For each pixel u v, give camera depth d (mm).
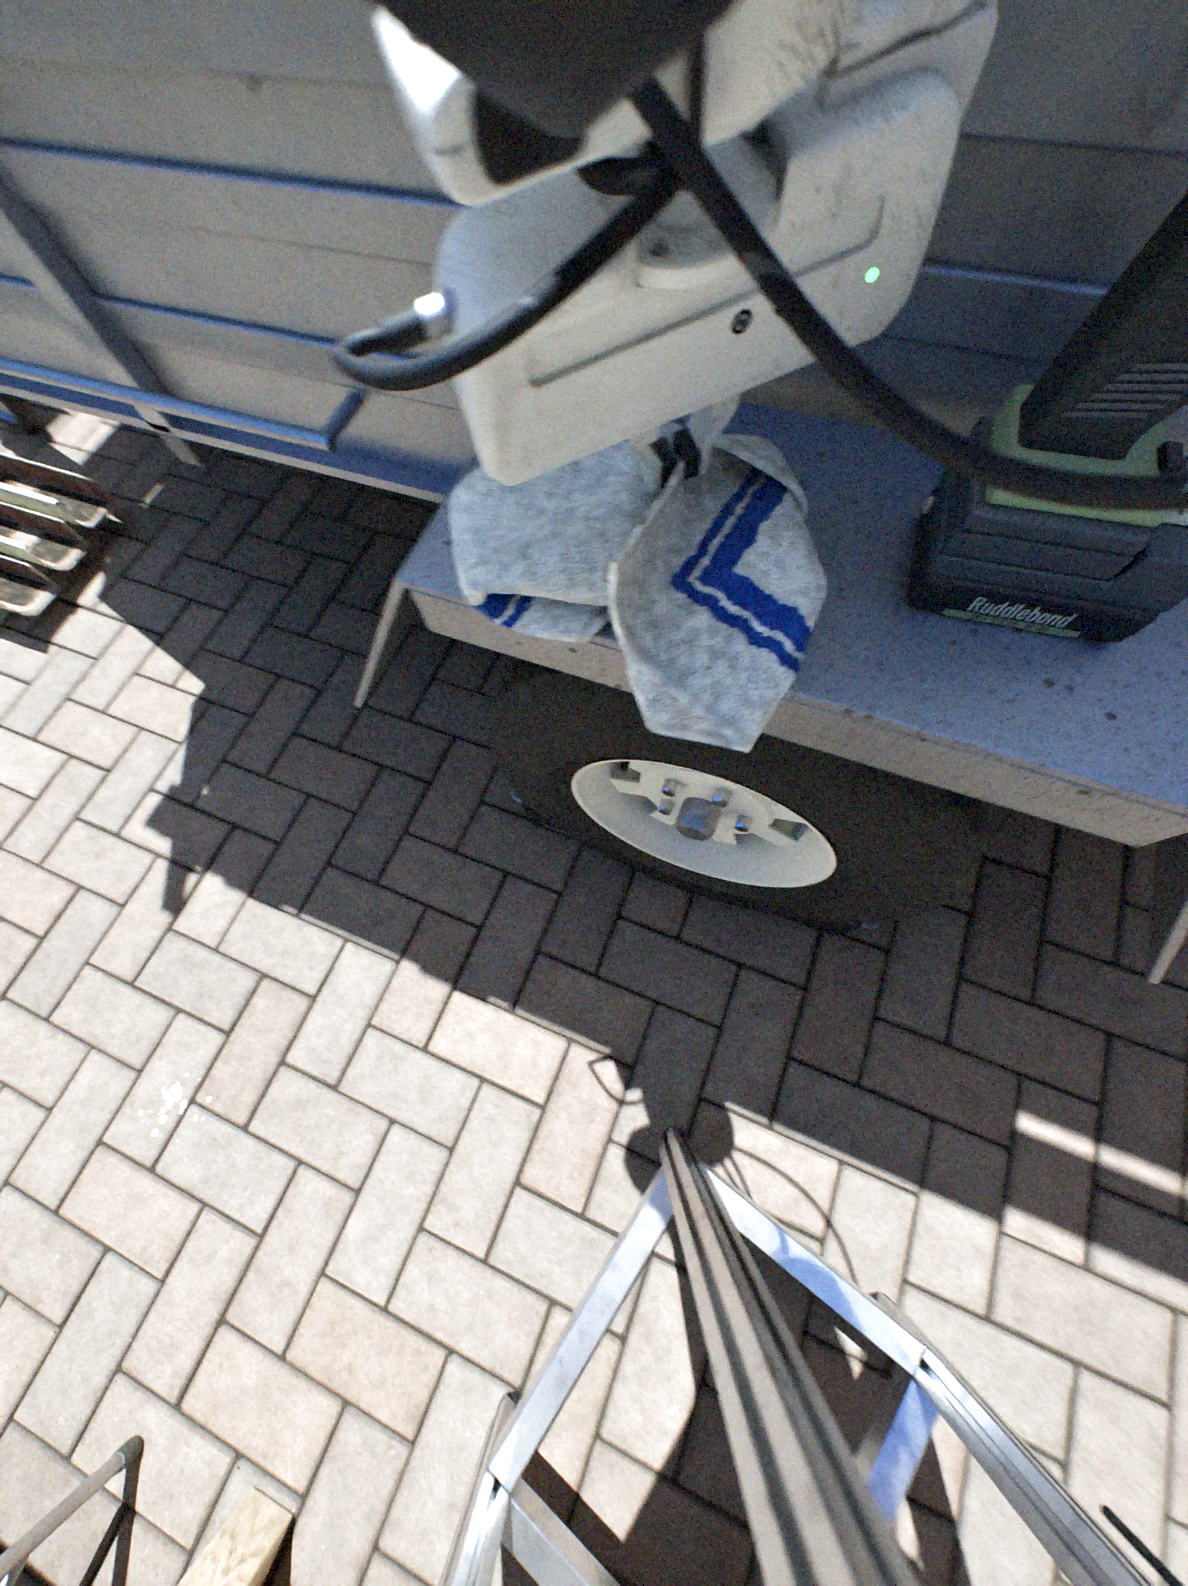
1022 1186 761
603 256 136
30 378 572
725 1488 677
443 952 932
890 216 189
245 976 942
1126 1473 657
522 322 138
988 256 281
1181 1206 743
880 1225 758
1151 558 237
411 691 1122
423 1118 845
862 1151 789
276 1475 713
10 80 383
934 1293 729
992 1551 643
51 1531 617
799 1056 838
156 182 401
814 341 139
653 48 57
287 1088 876
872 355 336
